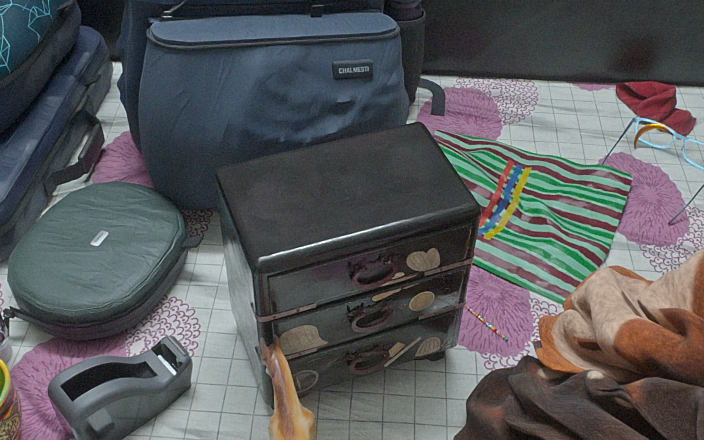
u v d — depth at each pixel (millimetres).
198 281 1008
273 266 715
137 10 969
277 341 767
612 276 904
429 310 841
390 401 899
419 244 763
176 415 879
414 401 900
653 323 809
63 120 1100
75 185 1118
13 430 821
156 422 873
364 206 760
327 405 893
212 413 882
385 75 1013
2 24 991
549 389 840
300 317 769
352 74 992
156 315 970
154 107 943
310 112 984
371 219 749
